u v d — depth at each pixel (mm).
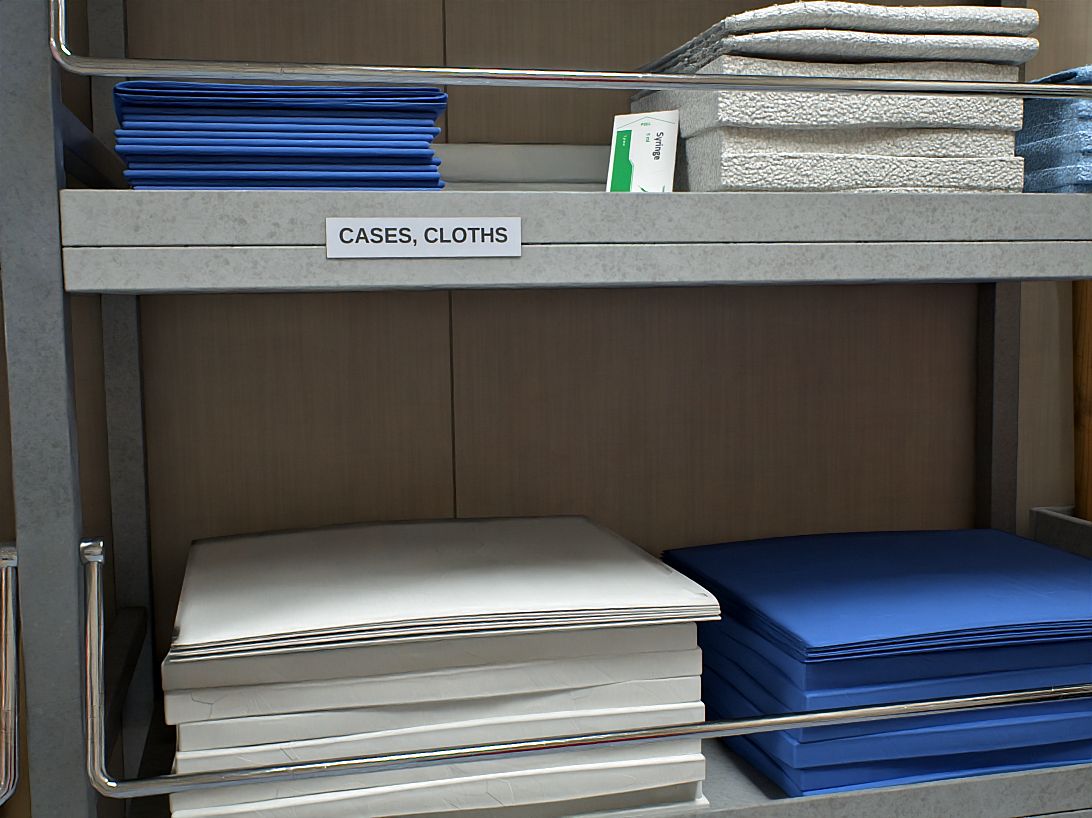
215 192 657
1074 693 780
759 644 883
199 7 1069
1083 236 781
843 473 1250
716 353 1207
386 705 741
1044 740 848
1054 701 780
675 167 857
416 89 722
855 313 1237
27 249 637
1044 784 810
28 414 644
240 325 1100
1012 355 1240
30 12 627
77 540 662
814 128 783
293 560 885
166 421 1093
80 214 643
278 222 666
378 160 724
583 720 768
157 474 1095
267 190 665
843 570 974
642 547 1207
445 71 655
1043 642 850
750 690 885
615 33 1156
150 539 1085
